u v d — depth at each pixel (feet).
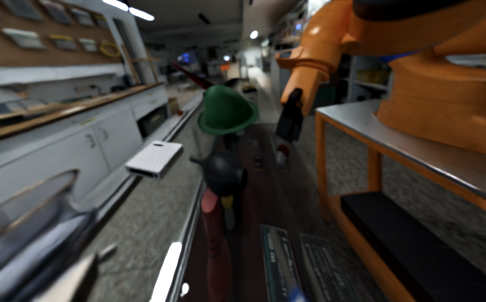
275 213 1.628
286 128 0.642
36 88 4.139
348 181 3.132
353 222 2.196
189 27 17.093
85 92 4.936
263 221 1.578
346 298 2.043
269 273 1.157
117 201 0.738
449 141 1.349
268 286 1.120
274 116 6.041
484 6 0.508
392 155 1.335
